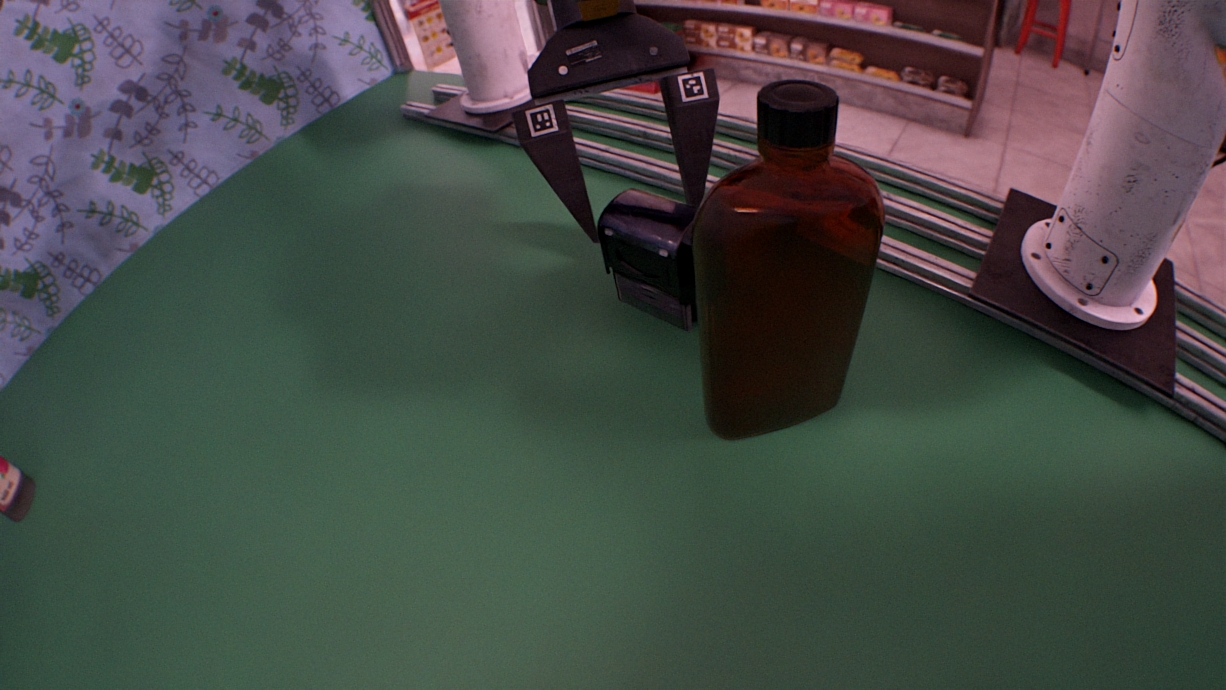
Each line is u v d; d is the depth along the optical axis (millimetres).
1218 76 168
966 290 366
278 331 479
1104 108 246
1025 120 2048
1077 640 214
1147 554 229
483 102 669
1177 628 195
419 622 283
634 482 326
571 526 313
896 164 477
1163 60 184
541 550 305
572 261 471
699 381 368
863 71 2165
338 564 312
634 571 290
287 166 766
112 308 605
